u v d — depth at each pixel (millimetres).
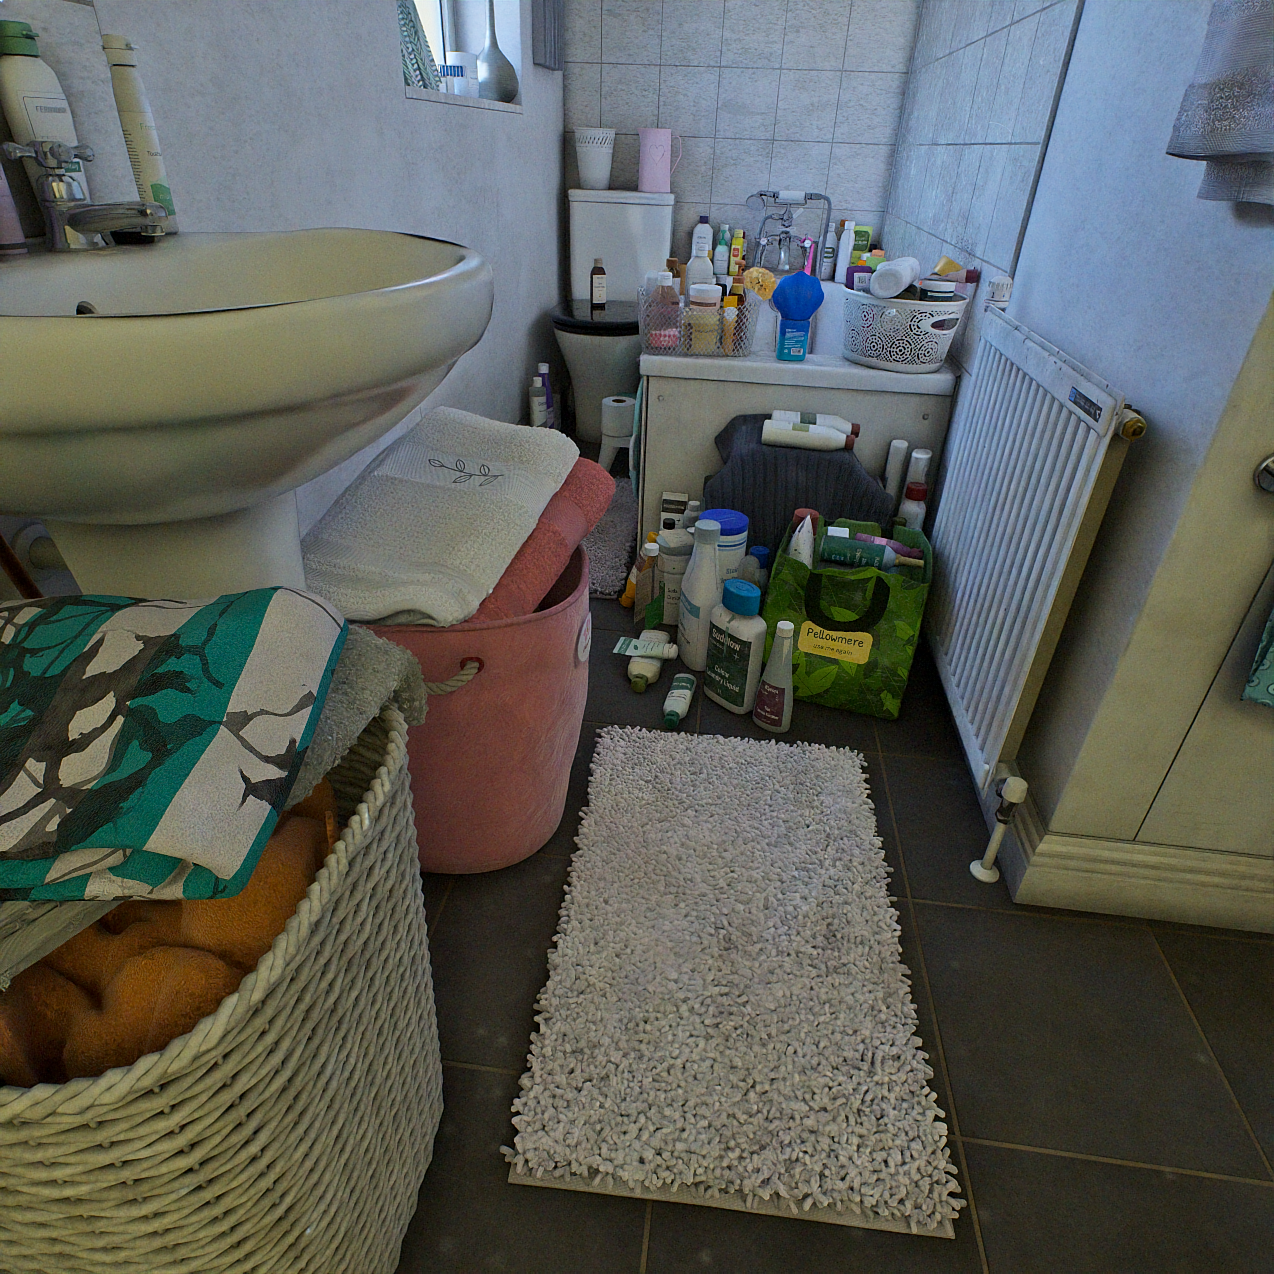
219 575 721
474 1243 789
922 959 1086
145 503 562
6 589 791
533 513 1038
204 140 1012
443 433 1127
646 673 1592
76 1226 456
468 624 934
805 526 1506
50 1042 523
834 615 1518
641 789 1321
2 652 534
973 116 1832
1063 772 1087
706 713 1538
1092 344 1124
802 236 2960
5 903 433
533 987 1029
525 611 1027
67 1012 529
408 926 696
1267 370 786
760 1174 828
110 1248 481
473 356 2128
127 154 879
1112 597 1000
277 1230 538
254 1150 484
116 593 726
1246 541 875
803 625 1534
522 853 1193
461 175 1914
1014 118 1537
